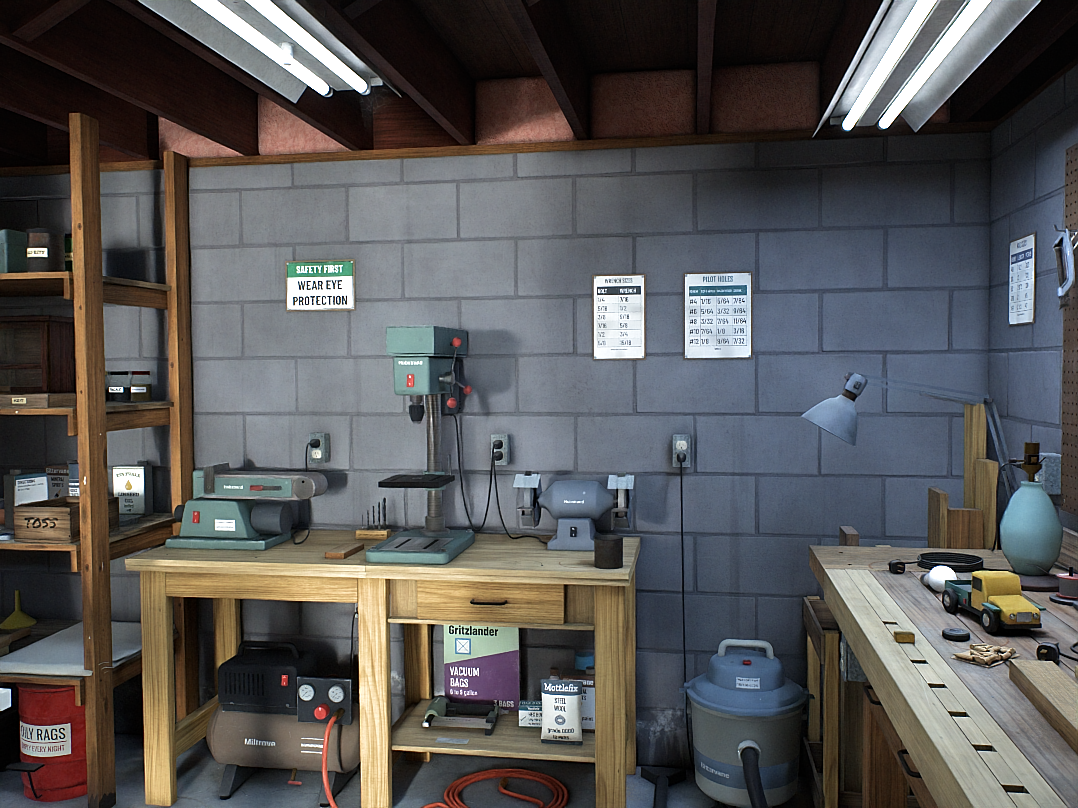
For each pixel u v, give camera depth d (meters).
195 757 3.311
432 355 2.809
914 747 1.352
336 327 3.323
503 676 3.128
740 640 2.902
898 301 3.008
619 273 3.152
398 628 3.330
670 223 3.118
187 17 1.668
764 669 2.792
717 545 3.135
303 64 1.936
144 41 2.701
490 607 2.763
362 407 3.320
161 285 3.251
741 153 3.071
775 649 3.116
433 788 3.054
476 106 3.249
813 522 3.080
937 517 2.805
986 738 1.257
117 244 3.450
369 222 3.287
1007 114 2.872
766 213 3.065
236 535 3.026
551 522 3.223
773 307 3.074
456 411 3.166
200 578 2.893
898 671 1.531
